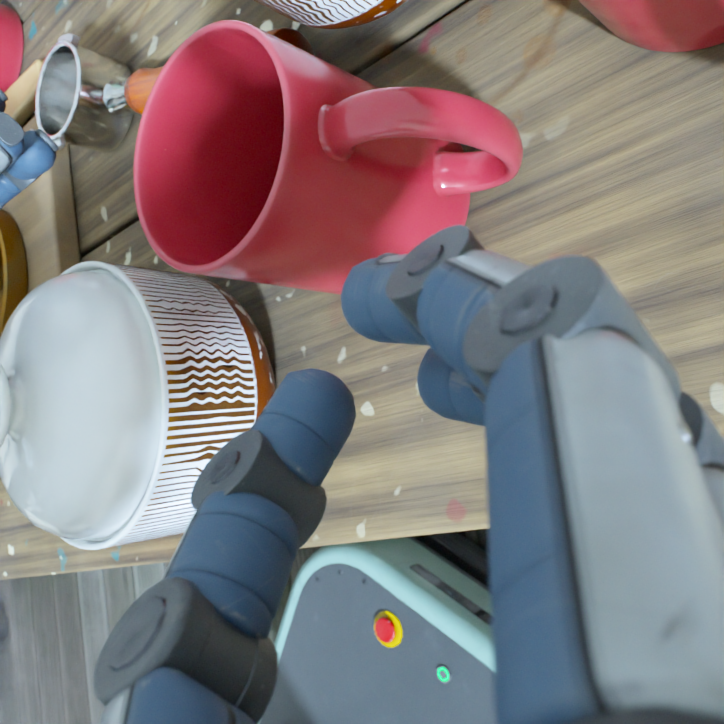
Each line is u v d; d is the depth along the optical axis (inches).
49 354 10.87
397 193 9.59
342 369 12.56
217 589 4.39
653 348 3.04
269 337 13.83
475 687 34.83
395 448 11.74
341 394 5.60
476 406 4.91
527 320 2.99
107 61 16.68
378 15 10.76
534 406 2.57
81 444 10.45
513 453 2.46
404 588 37.96
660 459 2.22
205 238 10.59
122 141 17.52
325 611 41.47
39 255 18.72
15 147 9.60
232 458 5.22
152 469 10.81
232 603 4.38
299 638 42.80
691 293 8.80
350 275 5.11
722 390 8.54
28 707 87.58
